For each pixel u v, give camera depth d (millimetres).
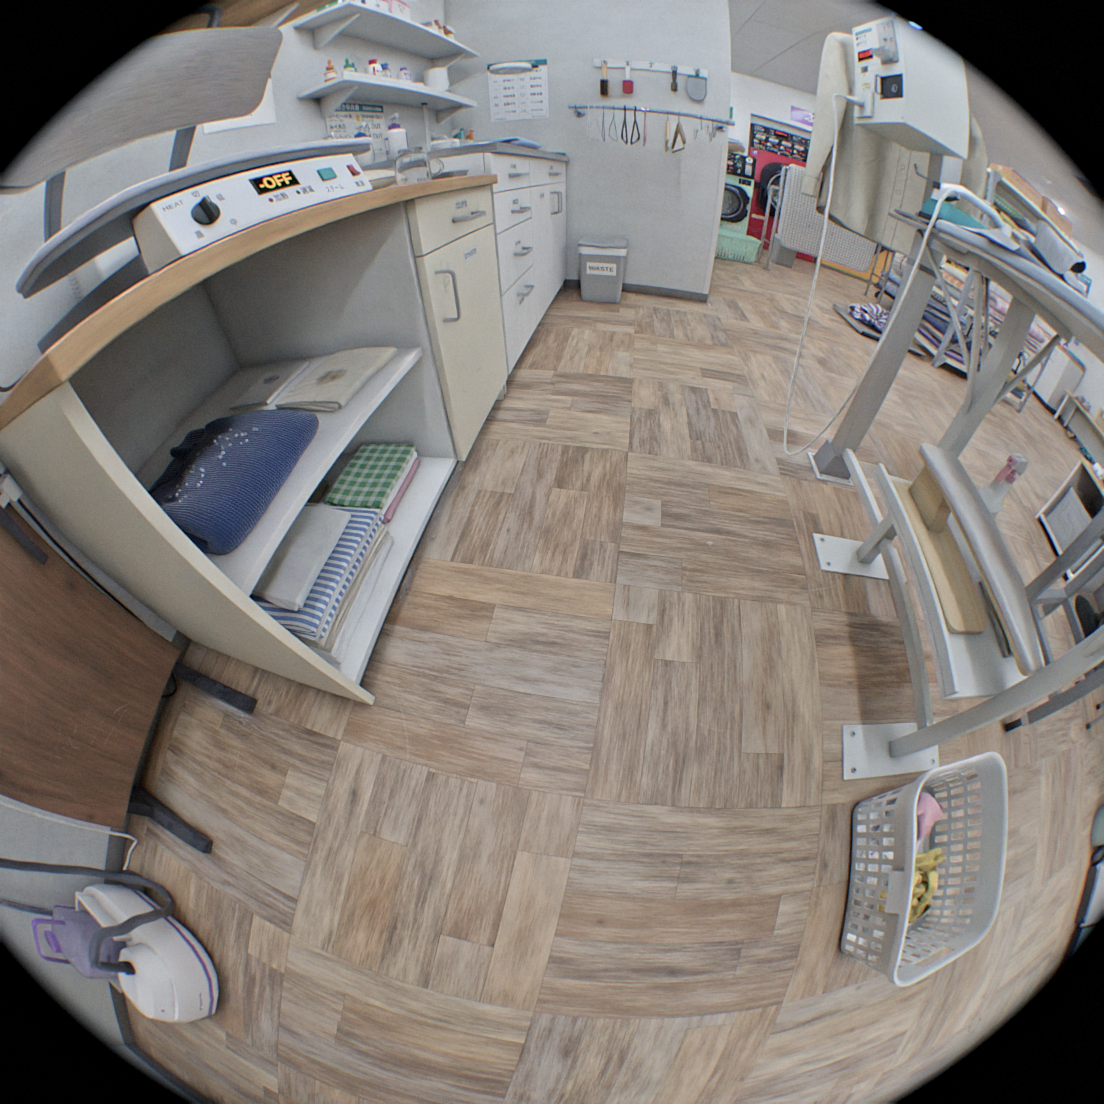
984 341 403
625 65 802
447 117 1081
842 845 501
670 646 782
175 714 677
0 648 203
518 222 992
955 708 615
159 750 617
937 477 477
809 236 2346
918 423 1311
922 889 317
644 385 1351
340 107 600
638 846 560
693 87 841
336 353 714
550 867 545
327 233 515
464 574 898
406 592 874
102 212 108
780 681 721
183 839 479
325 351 752
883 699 666
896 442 1205
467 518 995
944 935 226
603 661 771
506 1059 283
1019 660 283
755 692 712
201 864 476
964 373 1892
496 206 796
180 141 213
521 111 1145
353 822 584
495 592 869
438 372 788
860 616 791
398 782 635
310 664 535
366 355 683
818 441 1176
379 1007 346
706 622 810
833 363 1582
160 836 489
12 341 182
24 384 115
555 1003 376
